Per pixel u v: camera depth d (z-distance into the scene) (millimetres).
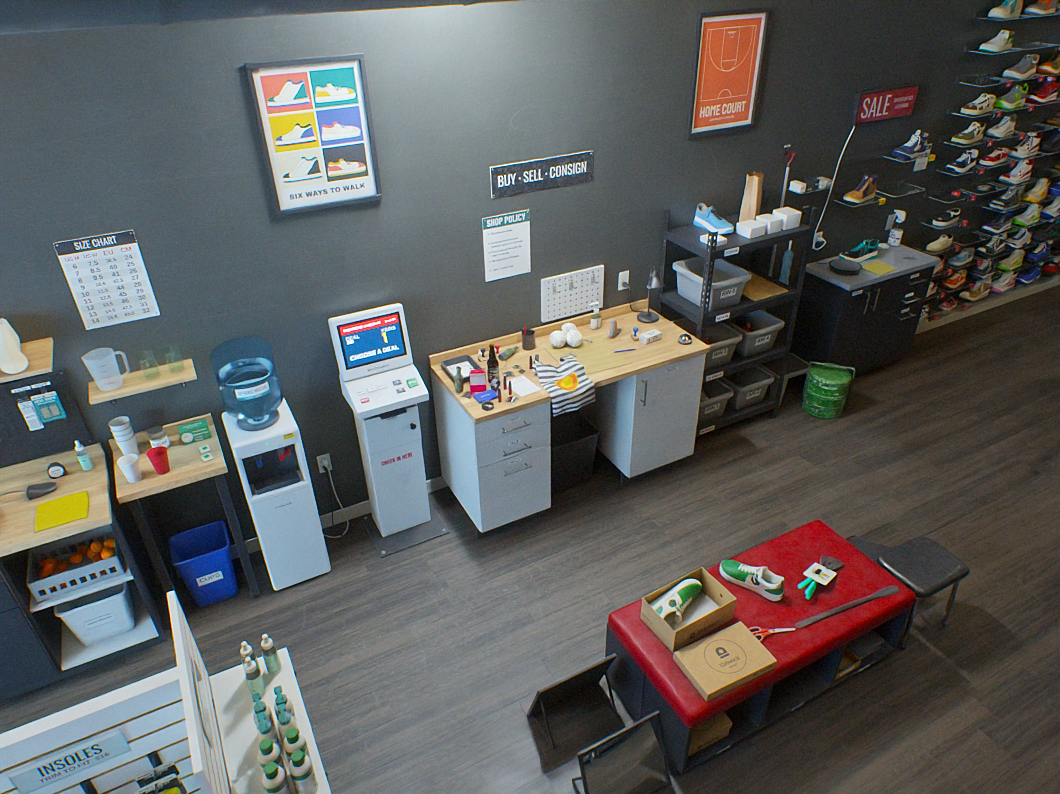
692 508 4431
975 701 3307
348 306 3760
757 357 4833
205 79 2991
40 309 3101
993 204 5876
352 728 3250
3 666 3240
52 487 3252
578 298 4421
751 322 5062
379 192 3532
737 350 4875
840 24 4406
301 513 3749
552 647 3596
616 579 3962
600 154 4042
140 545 3734
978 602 3784
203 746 1794
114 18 1233
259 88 3093
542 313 4354
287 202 3367
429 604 3839
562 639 3635
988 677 3410
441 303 4011
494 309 4195
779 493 4533
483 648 3598
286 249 3472
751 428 5120
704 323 4412
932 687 3371
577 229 4205
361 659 3557
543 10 3514
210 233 3279
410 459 4071
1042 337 6149
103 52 2791
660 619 3038
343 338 3690
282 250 3466
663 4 3796
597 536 4244
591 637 3642
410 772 3076
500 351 4220
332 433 4074
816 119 4676
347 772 3081
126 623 3539
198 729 1796
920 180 5454
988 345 6051
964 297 6301
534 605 3820
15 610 3143
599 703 3333
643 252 4518
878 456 4827
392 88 3355
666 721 2987
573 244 4241
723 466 4768
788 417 5225
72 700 3395
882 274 5086
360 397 3708
